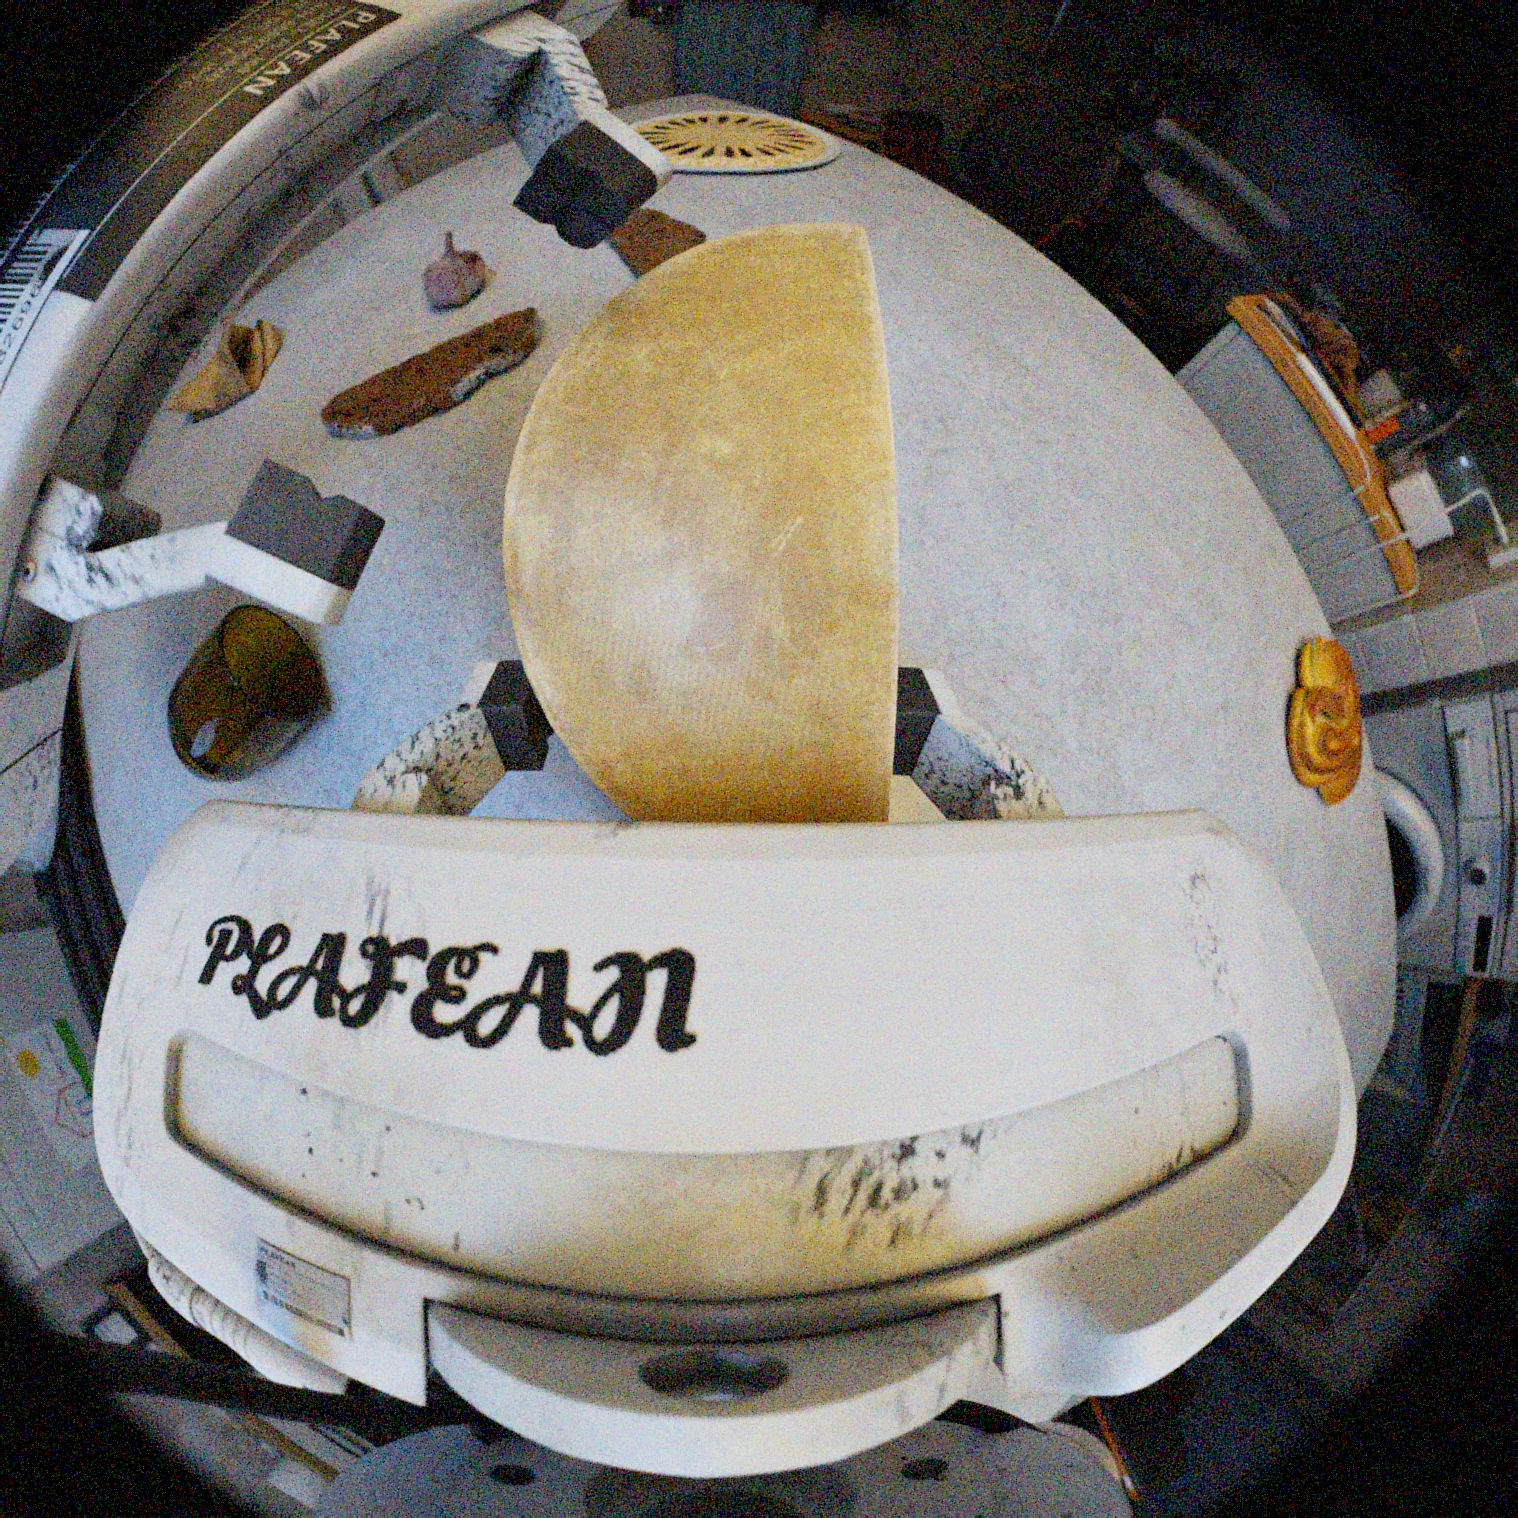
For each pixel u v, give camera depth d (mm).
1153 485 275
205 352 261
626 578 78
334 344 261
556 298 268
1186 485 279
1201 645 265
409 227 279
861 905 55
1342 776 228
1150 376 291
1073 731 254
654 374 69
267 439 251
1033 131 471
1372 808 269
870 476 75
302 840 54
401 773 74
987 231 300
